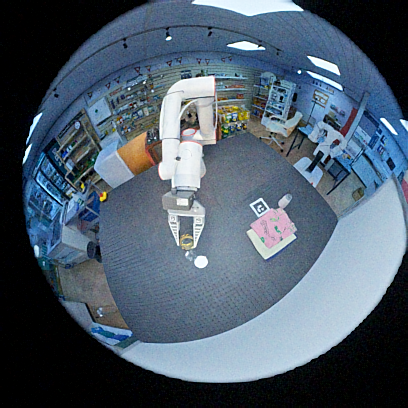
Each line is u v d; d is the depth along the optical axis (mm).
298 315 149
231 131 1819
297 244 504
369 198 259
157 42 510
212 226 598
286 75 2746
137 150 1523
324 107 2307
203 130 678
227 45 1058
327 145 1019
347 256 209
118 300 245
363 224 225
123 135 1949
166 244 530
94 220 872
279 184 755
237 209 655
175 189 248
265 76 2268
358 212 331
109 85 946
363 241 162
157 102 2092
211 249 525
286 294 339
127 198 696
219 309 328
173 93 358
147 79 1360
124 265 415
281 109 2383
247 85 2856
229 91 2825
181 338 176
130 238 526
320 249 455
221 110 1629
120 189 746
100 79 647
